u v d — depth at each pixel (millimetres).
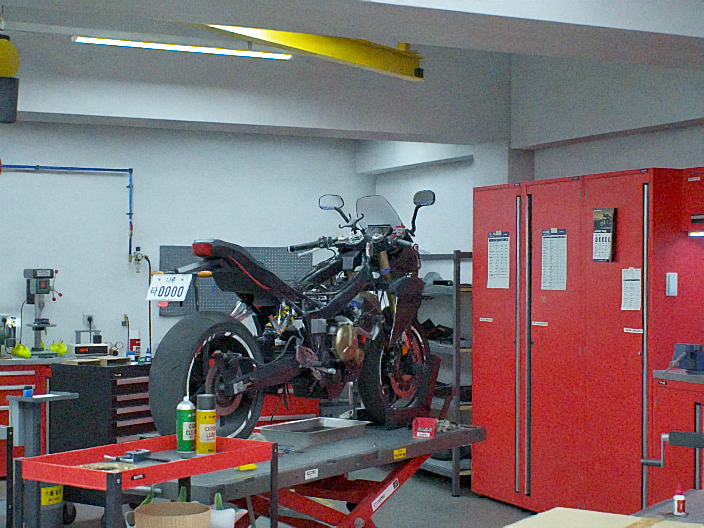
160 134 9656
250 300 5556
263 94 7458
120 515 3507
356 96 7724
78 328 9384
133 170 9565
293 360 5397
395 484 5739
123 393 6953
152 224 9630
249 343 5240
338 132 7836
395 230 6289
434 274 8758
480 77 8109
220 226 9869
